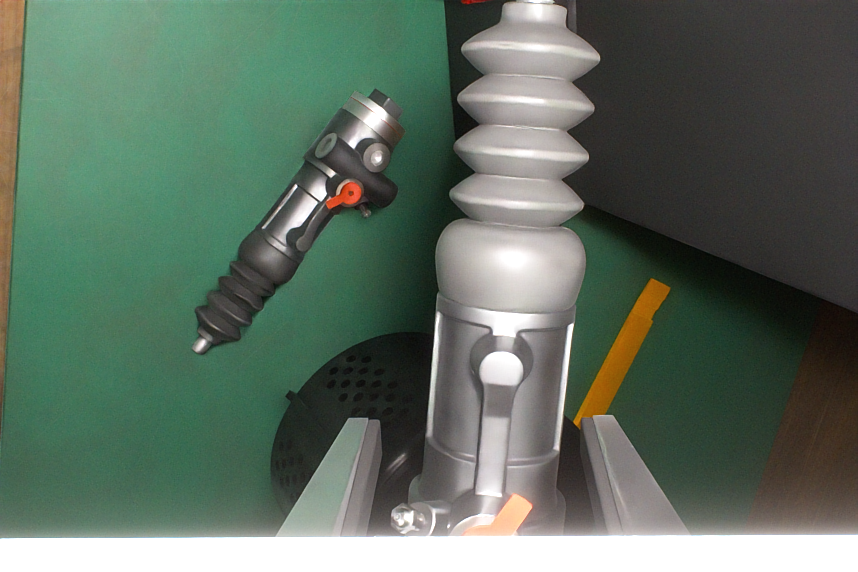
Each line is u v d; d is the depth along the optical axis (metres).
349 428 0.136
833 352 0.530
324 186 0.299
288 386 0.345
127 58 0.274
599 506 0.117
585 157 0.119
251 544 0.068
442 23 0.323
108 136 0.279
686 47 0.218
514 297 0.116
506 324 0.117
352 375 0.334
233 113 0.297
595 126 0.260
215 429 0.335
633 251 0.412
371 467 0.128
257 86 0.297
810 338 0.514
